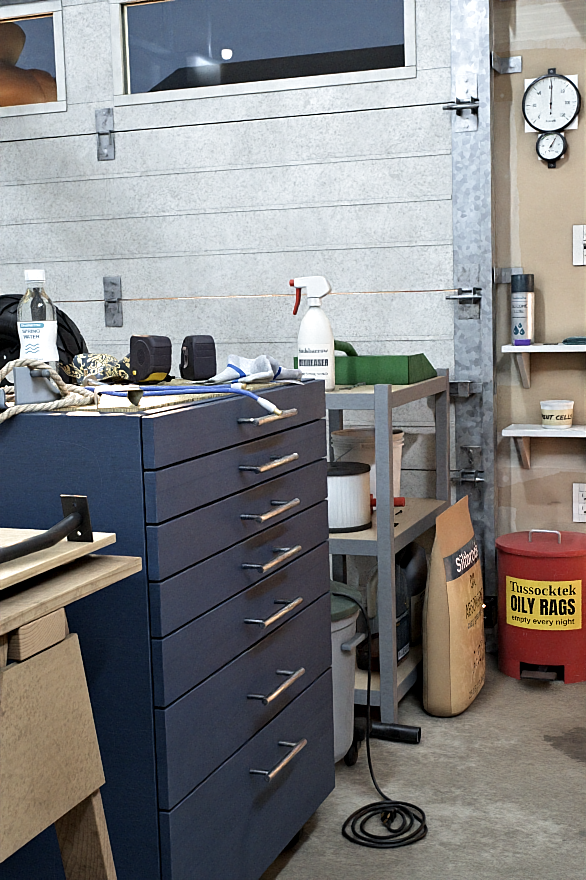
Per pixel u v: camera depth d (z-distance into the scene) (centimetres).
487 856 227.9
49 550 142.4
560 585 323.3
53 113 391.9
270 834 202.9
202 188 376.2
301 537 214.4
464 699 304.5
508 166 346.4
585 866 222.9
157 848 168.4
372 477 328.5
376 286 359.8
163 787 167.0
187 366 223.3
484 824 241.7
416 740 285.0
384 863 226.3
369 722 274.5
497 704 311.9
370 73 351.9
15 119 397.3
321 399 223.1
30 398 173.7
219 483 180.9
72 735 137.7
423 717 303.8
